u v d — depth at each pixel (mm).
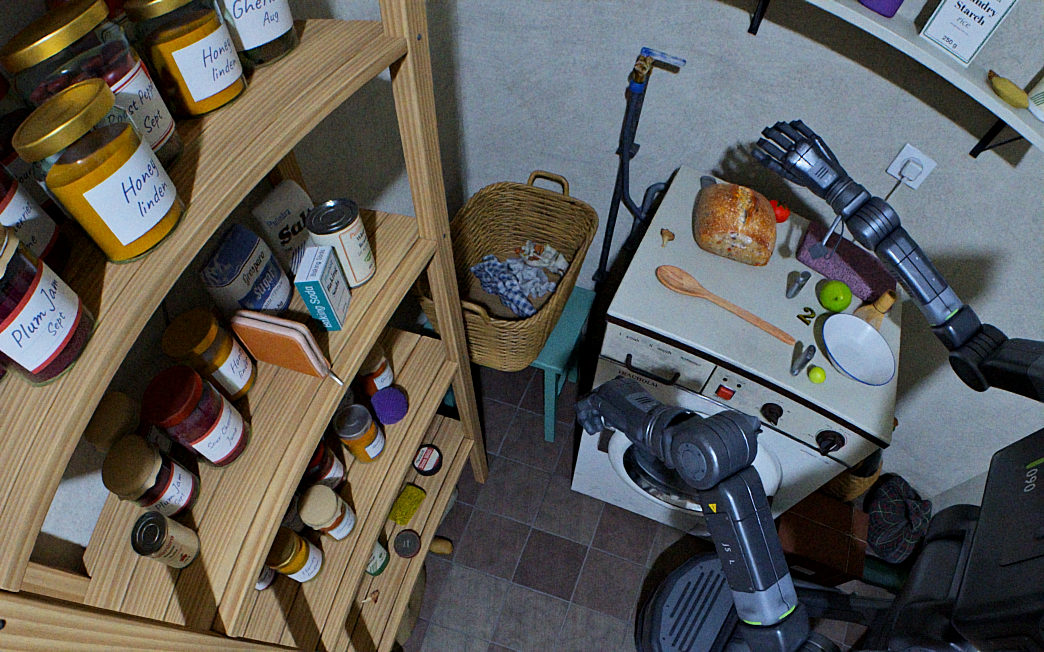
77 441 216
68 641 257
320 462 740
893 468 1748
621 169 881
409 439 859
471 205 922
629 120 713
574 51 621
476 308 850
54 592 397
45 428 197
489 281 1025
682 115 734
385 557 1116
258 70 239
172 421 379
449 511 1490
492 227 1044
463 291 1091
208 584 488
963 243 791
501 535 1515
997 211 675
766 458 1004
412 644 1438
